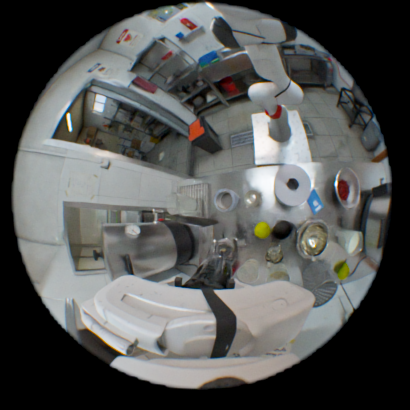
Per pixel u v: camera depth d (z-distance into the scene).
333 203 0.220
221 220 0.551
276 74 0.144
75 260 0.243
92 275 0.274
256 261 0.398
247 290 0.080
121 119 1.962
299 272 0.270
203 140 1.229
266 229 0.361
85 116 1.277
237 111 1.396
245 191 0.489
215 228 0.567
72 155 0.439
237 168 1.362
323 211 0.253
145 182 1.127
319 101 0.500
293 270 0.292
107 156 0.755
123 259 0.231
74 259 0.233
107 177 0.772
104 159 0.709
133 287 0.068
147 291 0.069
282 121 0.362
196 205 0.657
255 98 0.306
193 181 0.696
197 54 0.731
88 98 0.833
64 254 0.249
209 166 1.642
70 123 0.760
